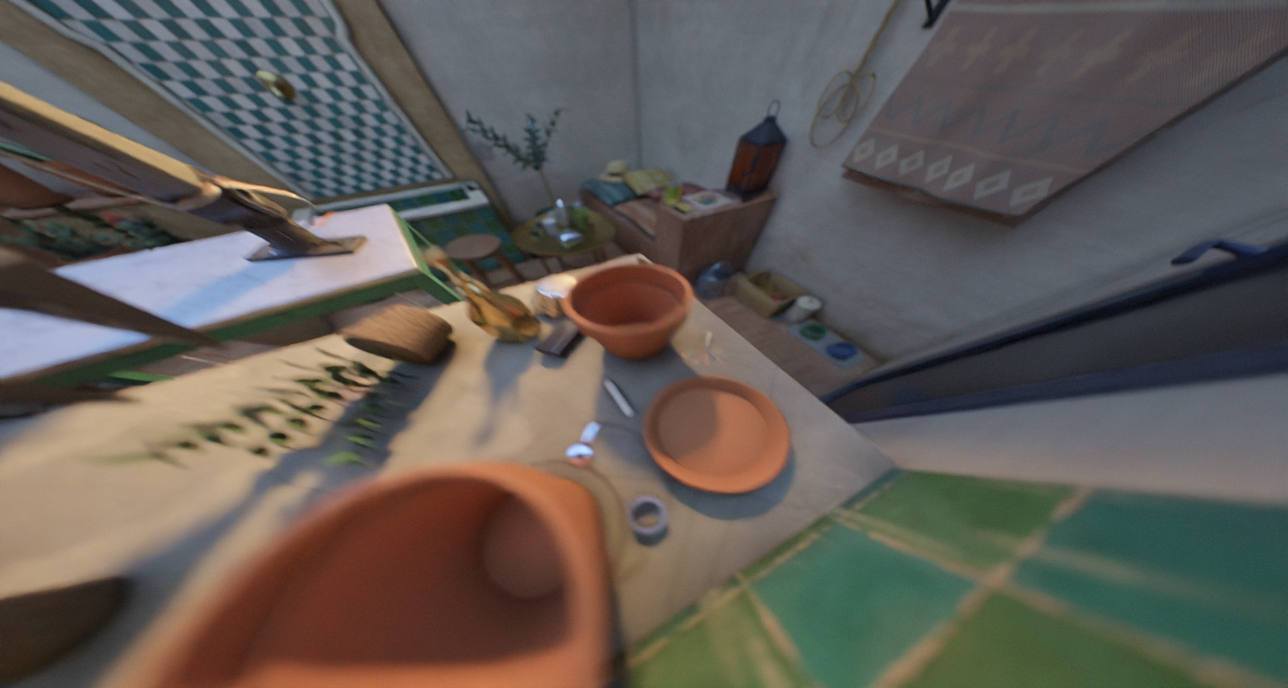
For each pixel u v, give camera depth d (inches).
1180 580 3.22
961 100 22.58
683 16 43.55
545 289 13.35
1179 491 4.46
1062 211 24.75
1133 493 4.49
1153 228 21.72
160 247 41.55
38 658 6.17
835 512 8.13
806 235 47.45
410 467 9.48
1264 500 3.82
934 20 24.55
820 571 6.07
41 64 32.61
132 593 7.45
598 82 57.71
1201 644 2.70
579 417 10.58
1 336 13.37
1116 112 17.86
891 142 27.62
